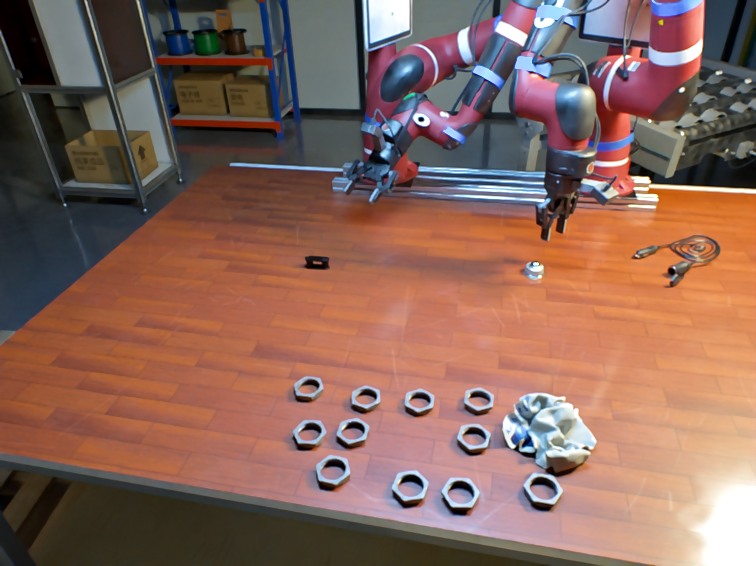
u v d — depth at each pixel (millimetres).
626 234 1531
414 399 1039
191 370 1126
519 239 1527
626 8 1426
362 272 1412
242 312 1286
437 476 896
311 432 981
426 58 1594
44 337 1232
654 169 2289
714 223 1567
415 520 833
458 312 1259
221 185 1902
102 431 998
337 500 865
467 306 1277
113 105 3088
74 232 3273
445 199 1753
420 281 1370
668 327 1191
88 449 965
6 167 4193
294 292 1347
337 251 1504
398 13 1598
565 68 4489
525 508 844
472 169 1844
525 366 1104
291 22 4683
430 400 1021
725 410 993
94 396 1073
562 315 1238
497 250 1482
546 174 1254
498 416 998
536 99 1194
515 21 1377
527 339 1173
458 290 1332
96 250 3084
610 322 1212
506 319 1232
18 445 978
